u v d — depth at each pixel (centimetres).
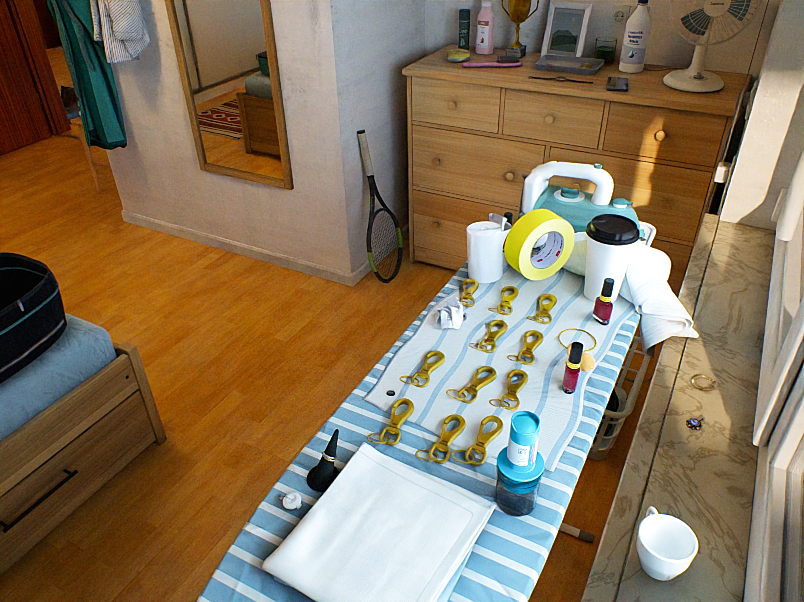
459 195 269.2
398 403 95.2
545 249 125.9
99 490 193.7
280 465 200.5
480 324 112.8
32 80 437.9
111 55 262.4
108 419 185.9
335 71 233.5
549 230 118.1
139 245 320.7
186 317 268.1
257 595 71.5
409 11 269.7
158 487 194.2
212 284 289.2
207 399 226.2
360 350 247.6
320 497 80.2
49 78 444.2
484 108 243.6
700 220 226.4
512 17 251.2
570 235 121.4
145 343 253.8
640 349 244.8
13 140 430.3
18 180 392.1
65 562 173.7
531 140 241.4
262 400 225.3
